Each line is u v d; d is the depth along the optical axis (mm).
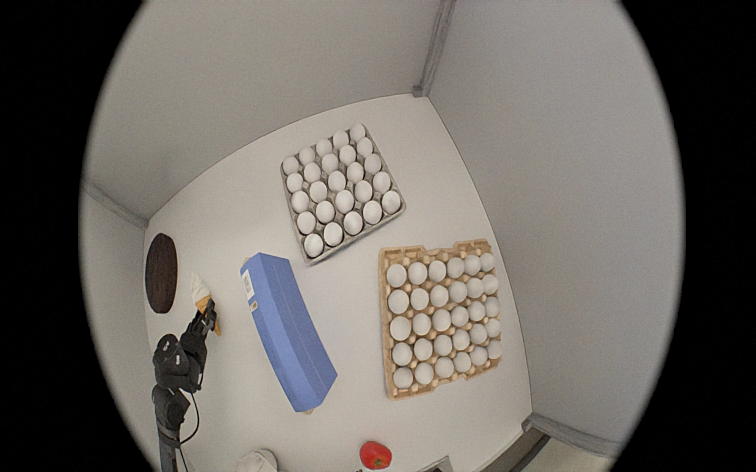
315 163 411
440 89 499
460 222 458
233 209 411
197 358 190
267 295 262
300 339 281
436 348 333
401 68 476
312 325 349
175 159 310
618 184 104
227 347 314
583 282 197
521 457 749
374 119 524
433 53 421
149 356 193
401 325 321
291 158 400
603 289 147
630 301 79
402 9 306
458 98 440
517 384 347
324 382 272
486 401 335
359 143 428
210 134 353
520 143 299
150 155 215
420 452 291
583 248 195
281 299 286
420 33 379
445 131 539
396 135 513
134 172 180
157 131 197
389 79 502
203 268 356
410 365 326
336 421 305
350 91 494
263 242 398
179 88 184
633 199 76
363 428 306
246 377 303
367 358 356
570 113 164
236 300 352
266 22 221
